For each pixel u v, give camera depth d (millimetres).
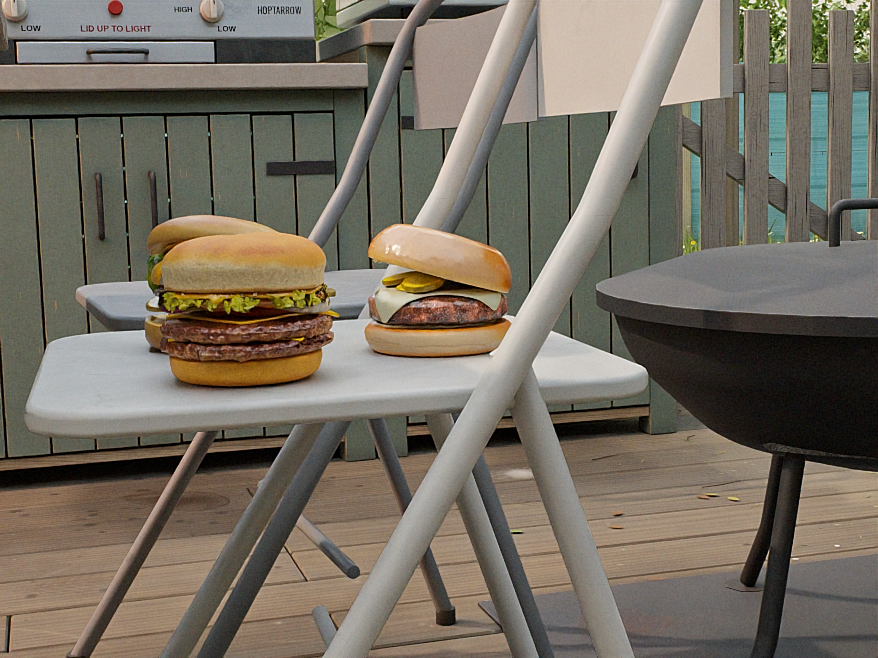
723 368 1322
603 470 2530
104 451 2523
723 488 2377
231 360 811
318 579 1930
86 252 2462
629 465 2564
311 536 1410
